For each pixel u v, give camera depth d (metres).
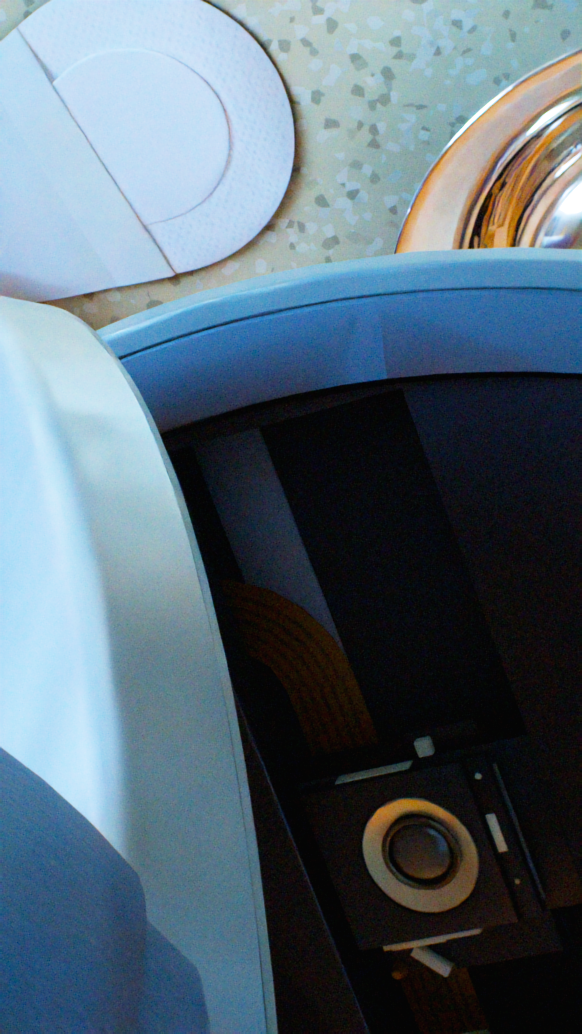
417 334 0.145
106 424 0.102
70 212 0.513
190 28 0.491
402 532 0.158
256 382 0.149
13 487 0.101
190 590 0.093
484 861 0.158
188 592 0.093
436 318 0.144
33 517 0.098
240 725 0.159
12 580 0.098
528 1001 0.168
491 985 0.168
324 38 0.492
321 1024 0.165
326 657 0.162
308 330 0.147
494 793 0.156
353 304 0.146
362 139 0.503
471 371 0.145
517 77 0.493
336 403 0.149
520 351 0.144
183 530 0.096
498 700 0.161
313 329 0.147
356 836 0.160
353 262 0.147
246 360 0.149
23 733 0.093
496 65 0.492
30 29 0.494
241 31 0.491
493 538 0.149
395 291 0.145
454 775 0.157
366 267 0.146
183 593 0.093
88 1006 0.066
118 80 0.497
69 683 0.089
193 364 0.150
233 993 0.081
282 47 0.494
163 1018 0.071
